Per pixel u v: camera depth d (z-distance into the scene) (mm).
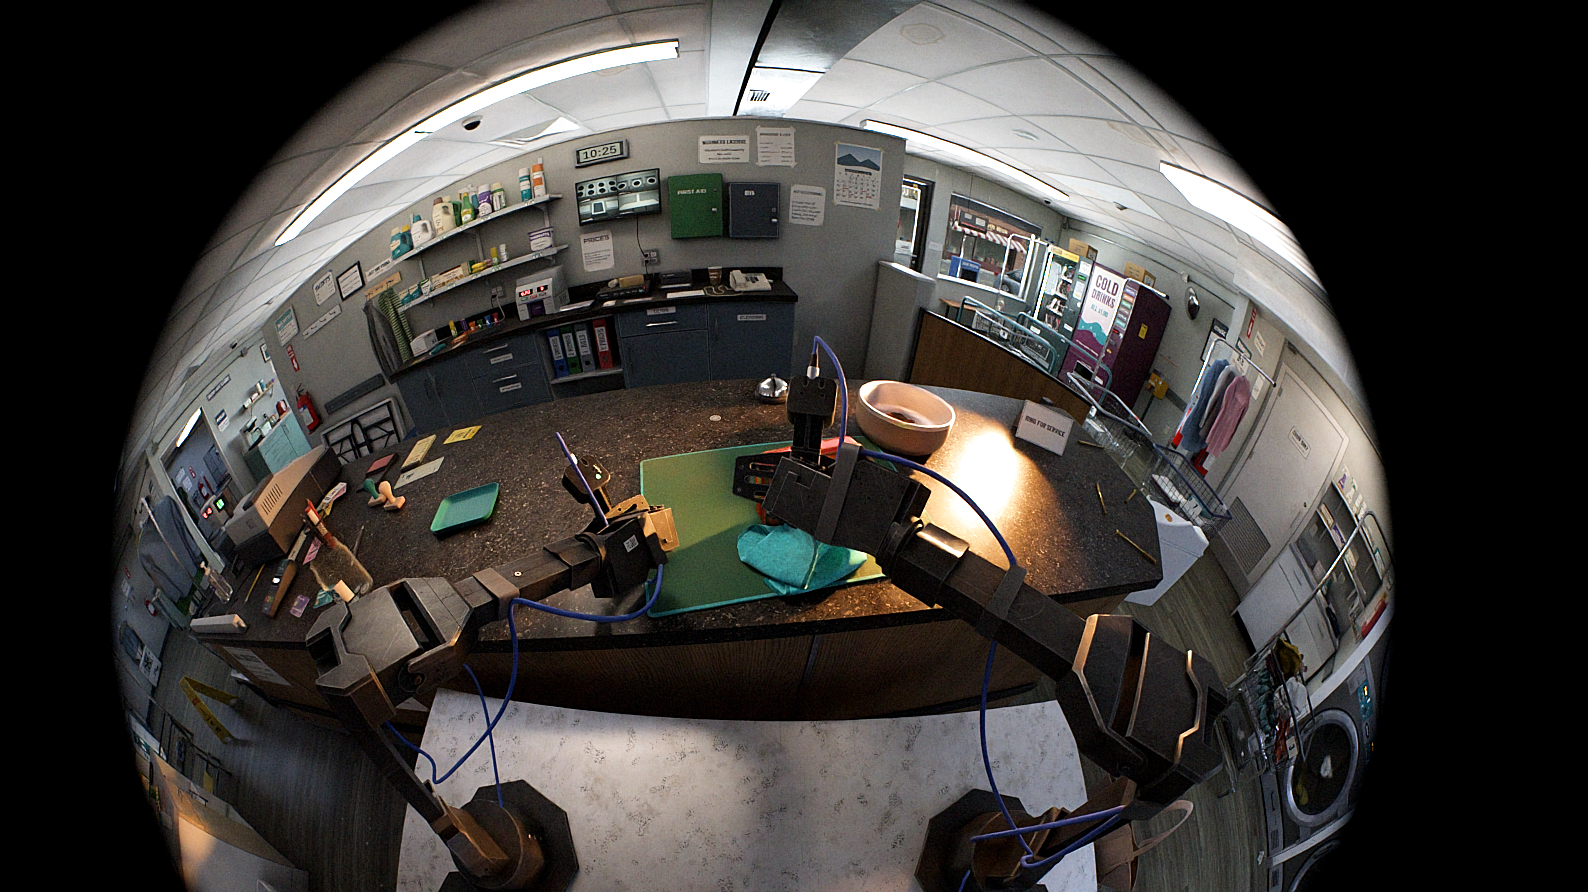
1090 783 1100
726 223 1758
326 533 580
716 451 750
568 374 2041
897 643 680
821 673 743
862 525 261
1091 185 1198
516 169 1160
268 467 2055
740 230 1752
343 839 835
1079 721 164
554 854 424
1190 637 1472
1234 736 865
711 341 1968
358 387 1921
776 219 1703
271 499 536
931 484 707
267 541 551
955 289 4159
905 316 1873
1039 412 803
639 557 398
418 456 811
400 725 913
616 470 723
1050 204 2534
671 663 654
